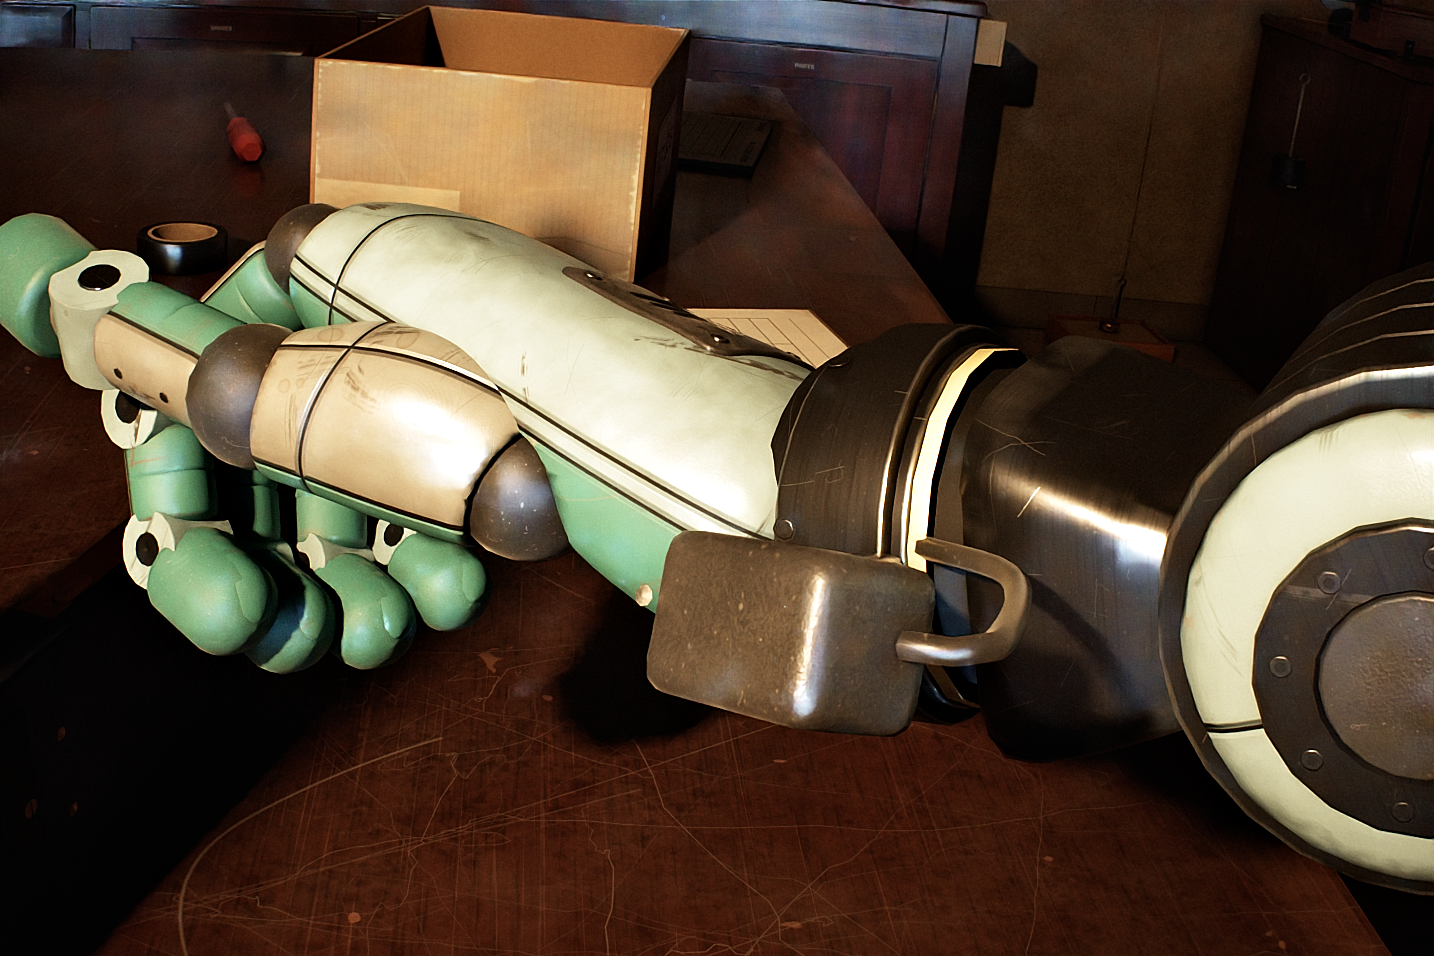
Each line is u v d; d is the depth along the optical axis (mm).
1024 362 266
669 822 461
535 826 452
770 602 158
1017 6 3713
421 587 343
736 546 164
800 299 961
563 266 292
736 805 473
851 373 246
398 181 935
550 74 1179
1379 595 185
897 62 2993
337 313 282
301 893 411
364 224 288
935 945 420
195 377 277
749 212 1149
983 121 3819
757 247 1061
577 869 436
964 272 3970
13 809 356
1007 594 185
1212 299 4046
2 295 294
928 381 243
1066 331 3821
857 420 239
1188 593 206
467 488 263
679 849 449
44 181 1060
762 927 421
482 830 447
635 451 253
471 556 349
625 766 486
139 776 415
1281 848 475
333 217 293
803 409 249
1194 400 246
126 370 286
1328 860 212
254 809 442
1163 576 211
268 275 298
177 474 317
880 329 922
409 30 1114
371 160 931
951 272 3967
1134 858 465
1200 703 209
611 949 406
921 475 234
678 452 252
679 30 1162
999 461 222
